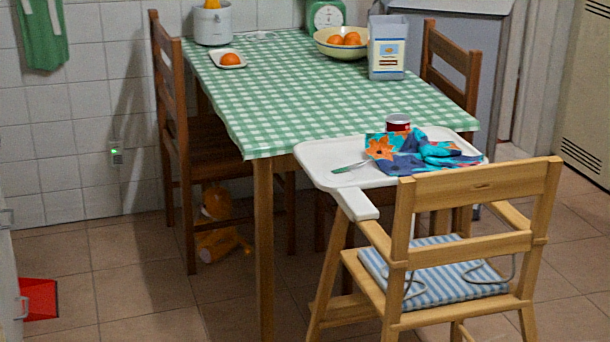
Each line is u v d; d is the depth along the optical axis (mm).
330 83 2620
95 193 3267
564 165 3802
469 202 1640
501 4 3062
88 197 3266
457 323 2344
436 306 1816
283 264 2999
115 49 3047
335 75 2694
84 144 3166
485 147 3178
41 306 2762
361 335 2617
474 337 2613
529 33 3766
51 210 3241
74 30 2973
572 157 3715
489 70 3045
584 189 3578
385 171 2007
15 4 2878
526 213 3373
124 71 3092
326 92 2542
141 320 2688
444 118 2343
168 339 2596
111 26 3007
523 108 3903
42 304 2773
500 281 1853
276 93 2532
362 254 1974
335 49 2767
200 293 2828
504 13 2941
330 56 2818
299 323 2671
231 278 2913
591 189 3578
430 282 1864
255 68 2757
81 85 3065
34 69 2940
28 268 2980
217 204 2970
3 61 2946
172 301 2785
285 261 3018
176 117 2665
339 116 2355
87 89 3079
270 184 2254
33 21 2873
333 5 3048
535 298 2816
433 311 1798
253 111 2389
